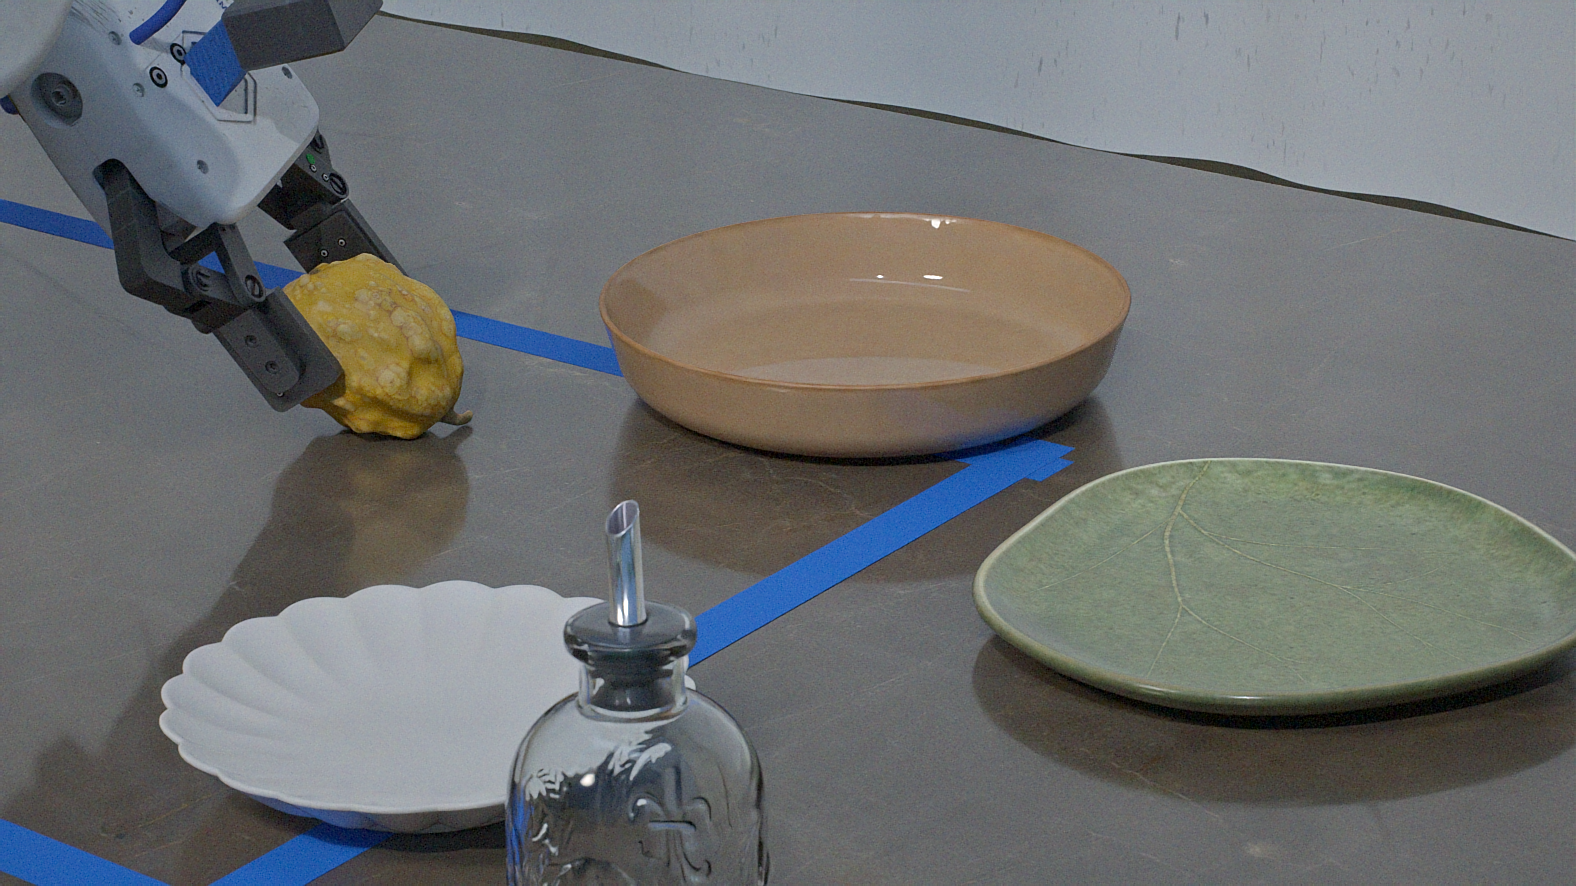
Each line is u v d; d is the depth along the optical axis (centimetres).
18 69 117.2
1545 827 110.3
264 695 116.2
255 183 135.8
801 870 108.6
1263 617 122.2
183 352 149.7
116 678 121.4
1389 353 147.5
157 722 118.3
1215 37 169.1
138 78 133.2
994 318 149.8
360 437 140.8
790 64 181.9
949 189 167.7
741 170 170.8
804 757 115.4
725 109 179.8
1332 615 122.3
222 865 109.4
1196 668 118.7
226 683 116.0
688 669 121.4
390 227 164.0
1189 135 171.2
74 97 133.8
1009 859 109.0
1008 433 137.5
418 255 160.4
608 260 159.4
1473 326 150.2
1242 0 167.8
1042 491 134.9
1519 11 158.9
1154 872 108.1
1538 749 115.1
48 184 170.5
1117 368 146.4
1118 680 116.0
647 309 147.4
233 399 144.7
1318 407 142.2
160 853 110.1
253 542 131.6
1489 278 155.5
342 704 116.4
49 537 132.3
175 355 149.4
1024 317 149.3
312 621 119.4
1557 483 134.8
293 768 112.1
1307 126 166.7
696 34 184.8
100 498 135.6
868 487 135.5
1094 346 138.3
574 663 117.8
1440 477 135.5
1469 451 137.8
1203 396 143.4
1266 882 107.5
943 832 110.6
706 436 140.4
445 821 108.2
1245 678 117.9
